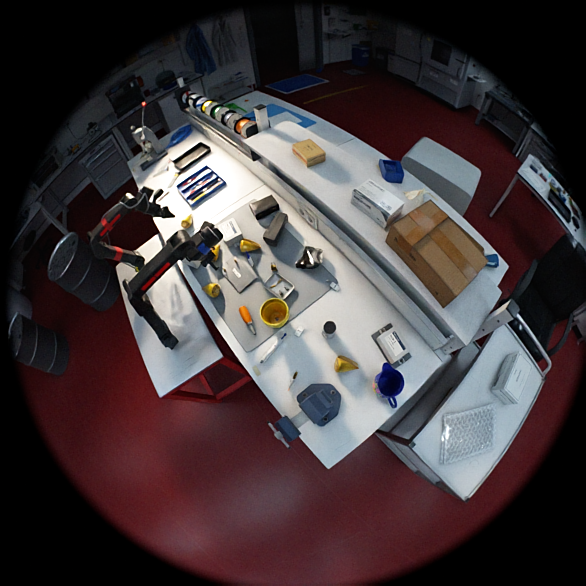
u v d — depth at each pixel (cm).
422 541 121.4
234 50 262.8
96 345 198.6
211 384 183.6
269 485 153.5
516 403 78.5
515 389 79.9
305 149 87.4
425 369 93.7
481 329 67.3
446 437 84.9
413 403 154.3
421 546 119.1
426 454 84.8
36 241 258.9
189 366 106.1
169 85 219.1
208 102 121.8
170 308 116.8
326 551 127.6
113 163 248.6
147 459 159.8
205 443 166.5
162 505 143.5
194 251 77.4
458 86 268.3
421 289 69.6
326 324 94.3
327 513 142.4
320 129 151.8
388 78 370.8
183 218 128.5
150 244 132.3
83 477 145.2
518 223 225.2
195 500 147.6
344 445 85.5
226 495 150.2
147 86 237.3
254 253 116.7
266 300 108.1
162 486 151.0
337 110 309.0
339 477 153.5
